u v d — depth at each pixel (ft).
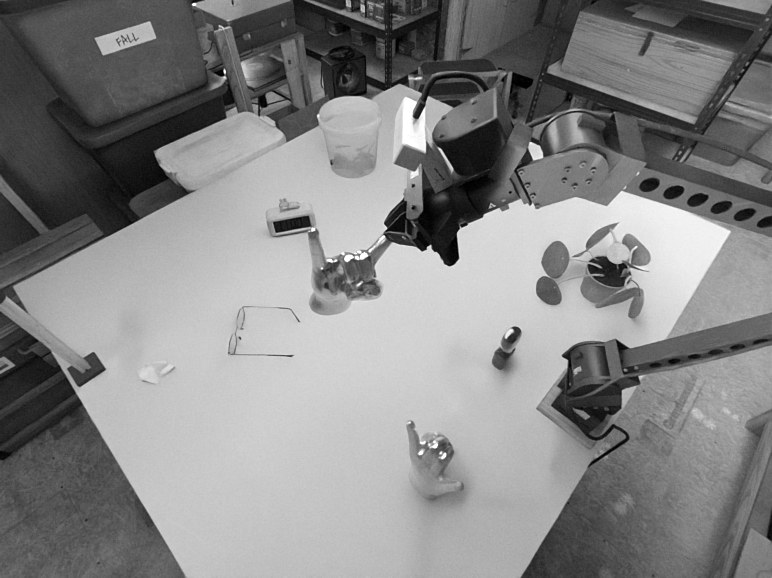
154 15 4.586
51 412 5.191
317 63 11.951
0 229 6.143
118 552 4.527
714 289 6.715
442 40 11.312
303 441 2.702
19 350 4.445
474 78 1.354
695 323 6.314
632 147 1.262
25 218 6.305
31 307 3.392
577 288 3.472
